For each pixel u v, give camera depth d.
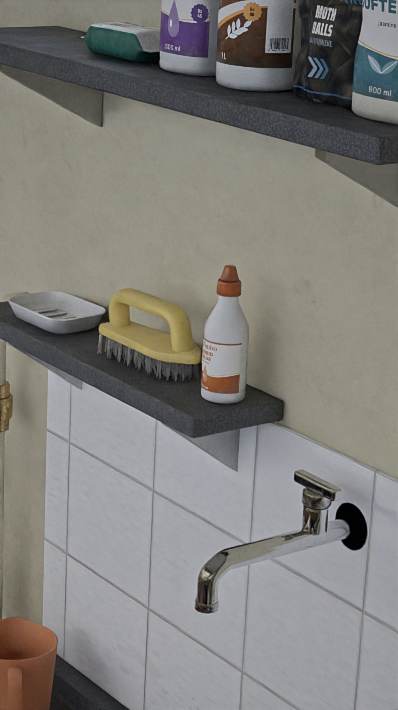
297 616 1.913
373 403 1.764
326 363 1.817
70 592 2.328
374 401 1.762
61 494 2.310
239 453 1.959
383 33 1.508
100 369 1.956
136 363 1.977
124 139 2.072
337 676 1.868
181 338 1.915
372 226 1.726
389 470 1.758
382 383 1.748
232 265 1.834
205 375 1.856
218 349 1.837
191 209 1.979
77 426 2.249
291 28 1.661
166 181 2.012
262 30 1.651
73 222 2.197
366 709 1.835
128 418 2.143
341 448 1.817
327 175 1.772
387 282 1.719
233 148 1.897
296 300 1.844
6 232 2.344
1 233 2.356
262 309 1.895
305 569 1.888
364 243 1.740
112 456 2.188
